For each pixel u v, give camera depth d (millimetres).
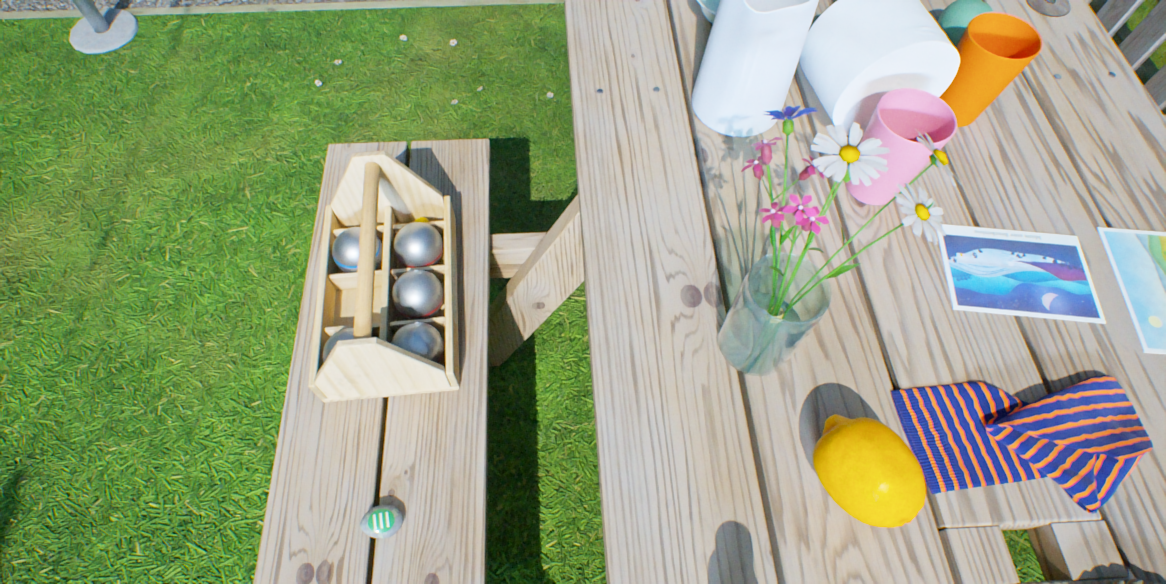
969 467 551
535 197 1593
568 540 1202
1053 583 509
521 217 1563
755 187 701
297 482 821
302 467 831
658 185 702
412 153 1089
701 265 652
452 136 1689
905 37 627
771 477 548
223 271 1485
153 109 1732
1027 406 562
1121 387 584
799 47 648
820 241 667
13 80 1784
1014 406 572
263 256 1506
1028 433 549
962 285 640
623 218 680
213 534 1205
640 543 522
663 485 545
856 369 597
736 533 526
